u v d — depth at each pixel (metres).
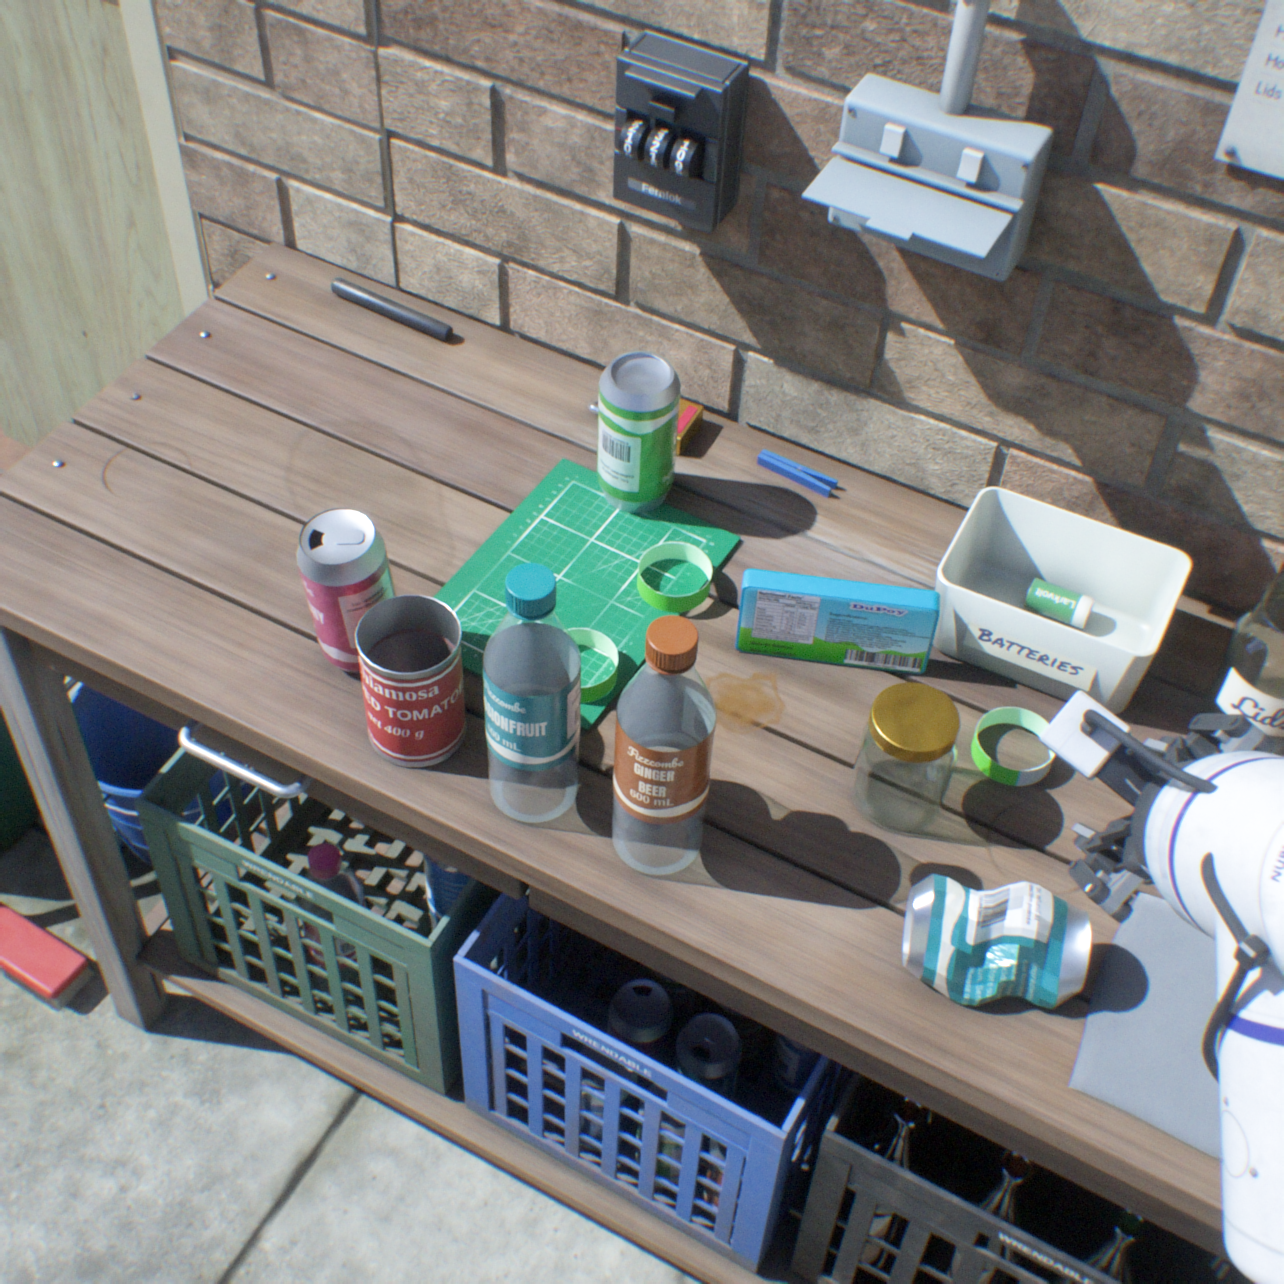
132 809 2.023
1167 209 1.227
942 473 1.491
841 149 1.251
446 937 1.623
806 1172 1.747
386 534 1.462
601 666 1.369
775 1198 1.593
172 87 1.652
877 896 1.245
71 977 2.024
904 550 1.466
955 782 1.311
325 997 1.800
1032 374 1.376
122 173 2.011
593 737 1.329
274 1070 1.992
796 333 1.467
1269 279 1.224
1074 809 1.298
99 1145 1.930
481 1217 1.888
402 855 2.014
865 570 1.450
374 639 1.283
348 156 1.590
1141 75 1.176
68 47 1.914
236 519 1.468
